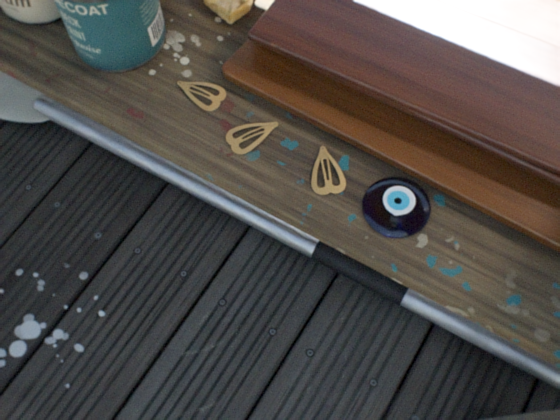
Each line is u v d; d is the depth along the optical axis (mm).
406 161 709
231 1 821
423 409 870
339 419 867
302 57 743
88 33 737
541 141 680
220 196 988
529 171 689
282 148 738
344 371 895
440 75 722
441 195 705
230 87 779
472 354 900
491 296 652
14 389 901
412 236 684
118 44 753
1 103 1094
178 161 747
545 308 645
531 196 685
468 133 695
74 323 940
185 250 985
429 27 753
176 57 803
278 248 982
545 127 687
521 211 677
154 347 920
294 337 923
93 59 779
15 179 1051
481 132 688
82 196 1033
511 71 721
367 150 725
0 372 912
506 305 648
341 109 742
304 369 899
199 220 1006
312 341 916
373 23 759
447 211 696
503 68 724
